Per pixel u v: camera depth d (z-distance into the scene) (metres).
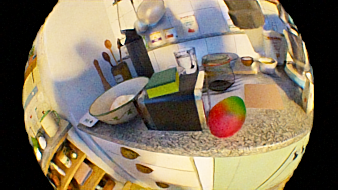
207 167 0.315
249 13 0.088
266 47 0.379
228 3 0.104
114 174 0.827
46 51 0.285
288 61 0.366
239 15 0.100
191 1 0.485
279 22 0.308
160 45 0.620
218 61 0.309
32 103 0.455
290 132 0.134
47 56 0.301
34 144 0.253
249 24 0.102
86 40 0.541
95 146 0.586
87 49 0.558
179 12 0.546
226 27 0.510
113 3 0.580
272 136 0.161
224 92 0.350
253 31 0.123
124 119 0.315
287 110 0.182
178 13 0.551
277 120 0.182
